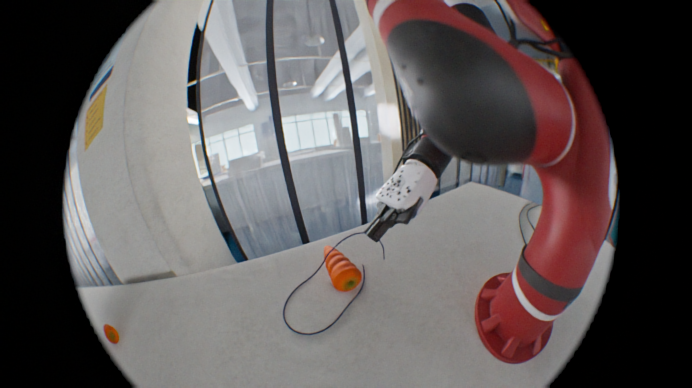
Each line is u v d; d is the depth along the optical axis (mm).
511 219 349
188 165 623
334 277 264
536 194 1727
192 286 276
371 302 249
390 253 366
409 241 395
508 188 2295
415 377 105
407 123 755
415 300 232
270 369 131
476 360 87
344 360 152
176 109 441
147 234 266
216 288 286
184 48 285
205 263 608
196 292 260
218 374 93
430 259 317
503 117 51
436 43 54
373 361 145
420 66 74
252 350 158
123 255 190
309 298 273
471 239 337
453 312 183
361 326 206
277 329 205
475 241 325
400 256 349
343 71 627
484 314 145
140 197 243
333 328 208
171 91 349
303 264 370
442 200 589
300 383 115
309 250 421
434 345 143
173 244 399
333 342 184
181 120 514
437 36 50
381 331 191
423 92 85
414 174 264
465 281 231
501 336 92
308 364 147
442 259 307
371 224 300
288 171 711
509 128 53
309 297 275
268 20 357
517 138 54
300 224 823
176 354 84
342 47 566
